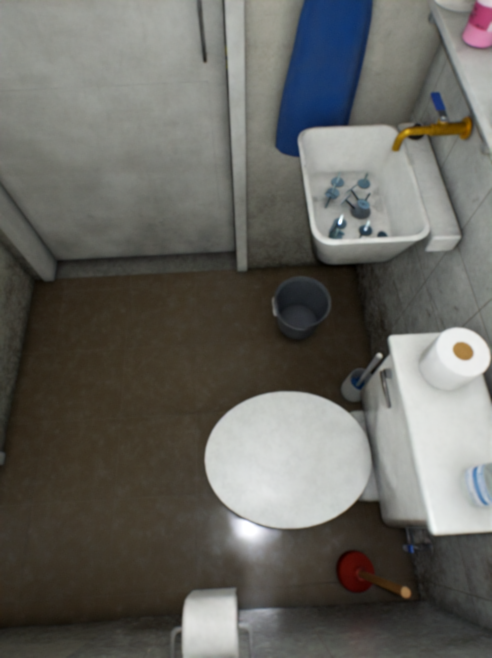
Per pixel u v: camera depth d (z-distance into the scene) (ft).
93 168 4.925
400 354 3.134
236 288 6.300
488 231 2.984
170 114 4.341
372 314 5.662
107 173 5.004
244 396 5.584
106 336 5.989
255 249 6.013
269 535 4.870
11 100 4.111
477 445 2.844
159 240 6.203
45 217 5.631
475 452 2.824
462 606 3.643
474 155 3.106
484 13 2.469
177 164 4.937
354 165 4.138
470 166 3.165
